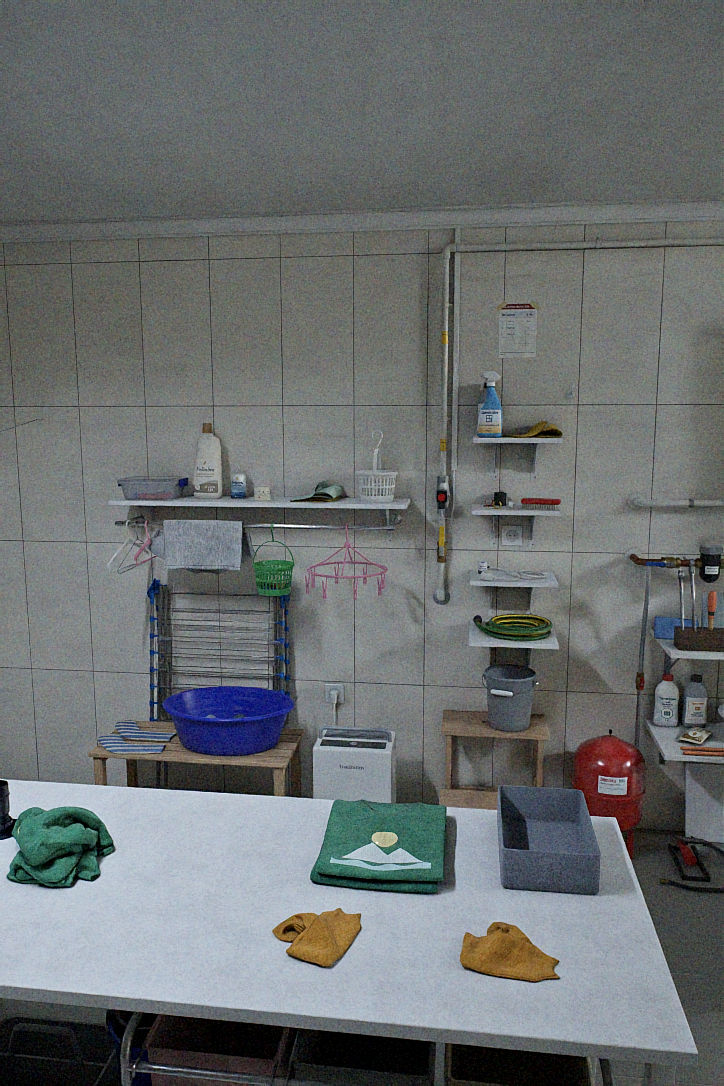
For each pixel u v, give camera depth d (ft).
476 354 11.000
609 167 8.878
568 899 5.534
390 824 6.317
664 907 9.853
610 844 6.232
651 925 5.253
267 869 5.903
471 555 11.429
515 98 6.904
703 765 11.399
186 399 11.635
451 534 11.420
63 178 9.252
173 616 12.172
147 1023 6.971
